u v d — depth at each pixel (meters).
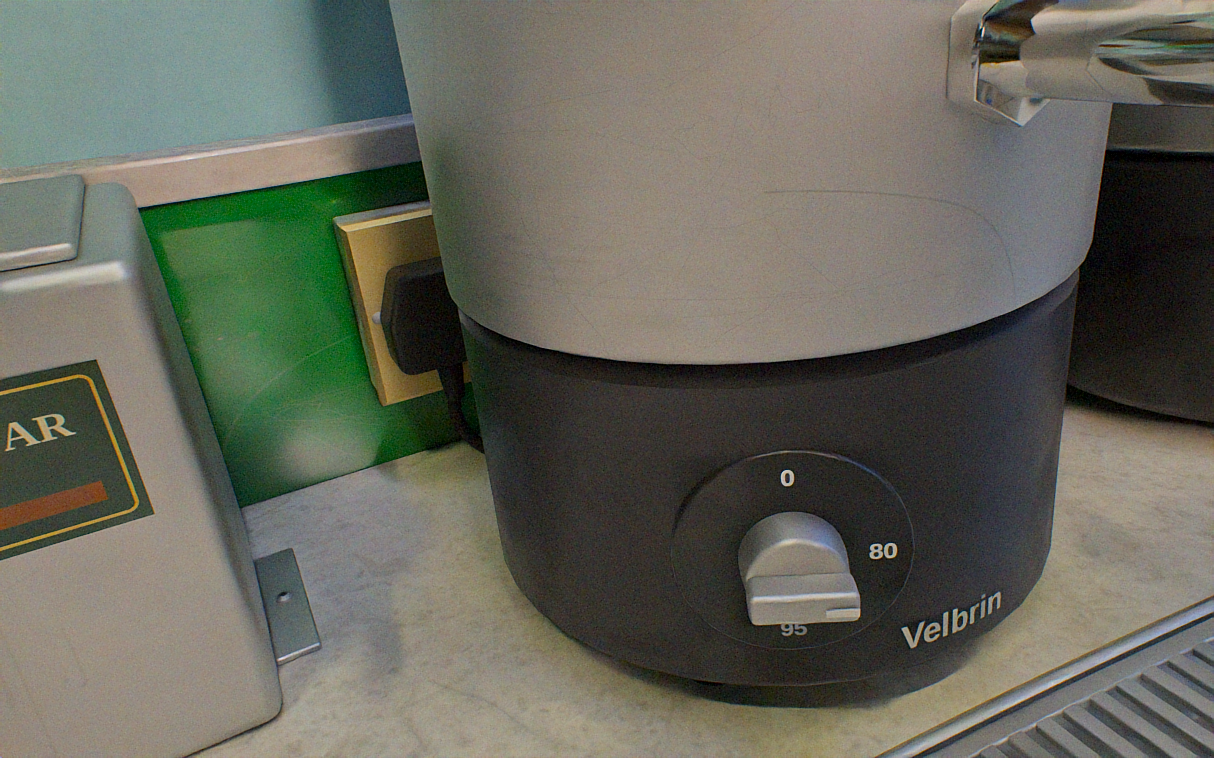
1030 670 0.308
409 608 0.369
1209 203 0.374
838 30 0.203
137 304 0.259
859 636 0.276
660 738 0.296
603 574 0.288
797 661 0.278
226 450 0.444
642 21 0.207
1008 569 0.292
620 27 0.209
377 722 0.316
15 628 0.274
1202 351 0.394
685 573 0.266
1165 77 0.175
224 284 0.418
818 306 0.229
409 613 0.366
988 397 0.258
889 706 0.299
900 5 0.203
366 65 0.433
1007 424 0.267
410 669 0.337
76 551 0.274
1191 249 0.383
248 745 0.315
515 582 0.341
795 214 0.220
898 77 0.209
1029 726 0.289
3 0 0.373
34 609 0.274
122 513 0.275
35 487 0.263
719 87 0.209
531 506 0.302
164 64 0.400
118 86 0.396
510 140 0.237
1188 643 0.315
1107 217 0.403
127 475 0.272
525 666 0.331
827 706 0.301
